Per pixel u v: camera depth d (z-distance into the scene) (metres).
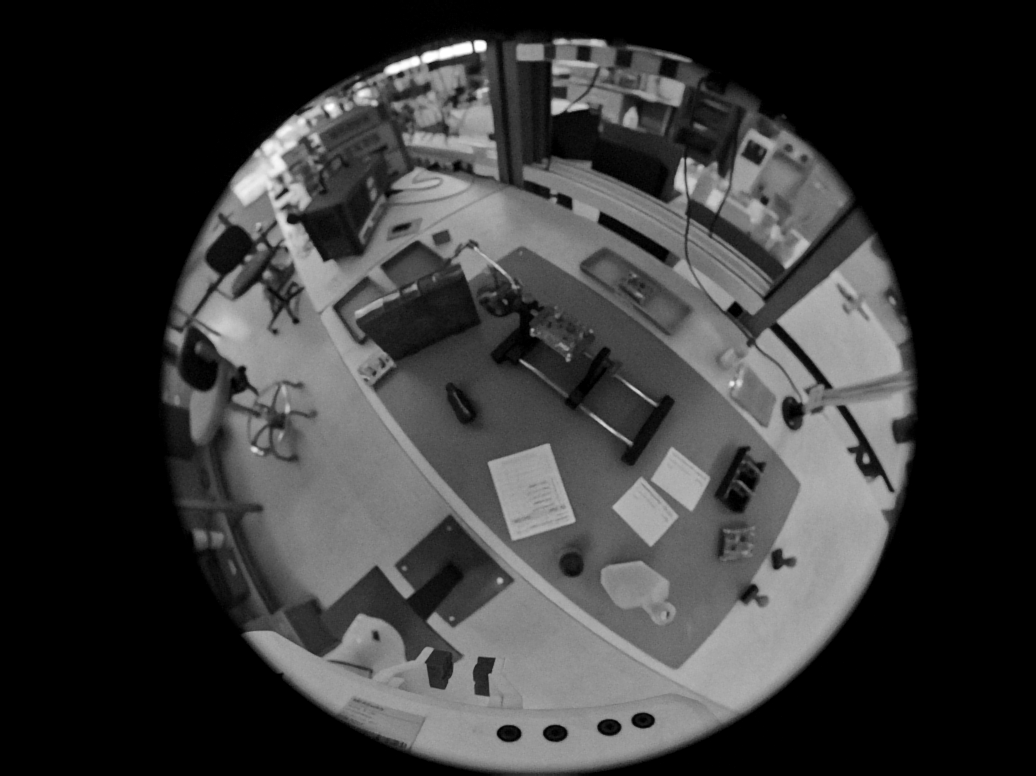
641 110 1.866
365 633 0.396
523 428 0.450
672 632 0.325
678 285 0.557
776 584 0.333
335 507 1.137
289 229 0.756
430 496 1.174
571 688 0.834
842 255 0.221
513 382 0.477
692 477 0.417
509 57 0.282
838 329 0.543
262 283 1.222
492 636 0.949
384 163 0.589
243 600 0.694
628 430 0.447
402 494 1.174
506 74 0.333
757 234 0.463
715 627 0.318
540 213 0.644
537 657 0.909
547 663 0.895
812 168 0.992
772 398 0.464
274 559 0.993
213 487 0.926
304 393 1.352
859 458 0.576
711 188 0.575
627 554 0.380
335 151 0.503
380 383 0.480
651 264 0.578
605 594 0.359
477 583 1.032
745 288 0.453
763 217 0.424
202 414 0.611
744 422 0.447
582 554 0.383
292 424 1.285
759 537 0.371
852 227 0.175
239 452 1.210
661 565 0.371
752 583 0.342
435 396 0.470
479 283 0.553
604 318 0.520
